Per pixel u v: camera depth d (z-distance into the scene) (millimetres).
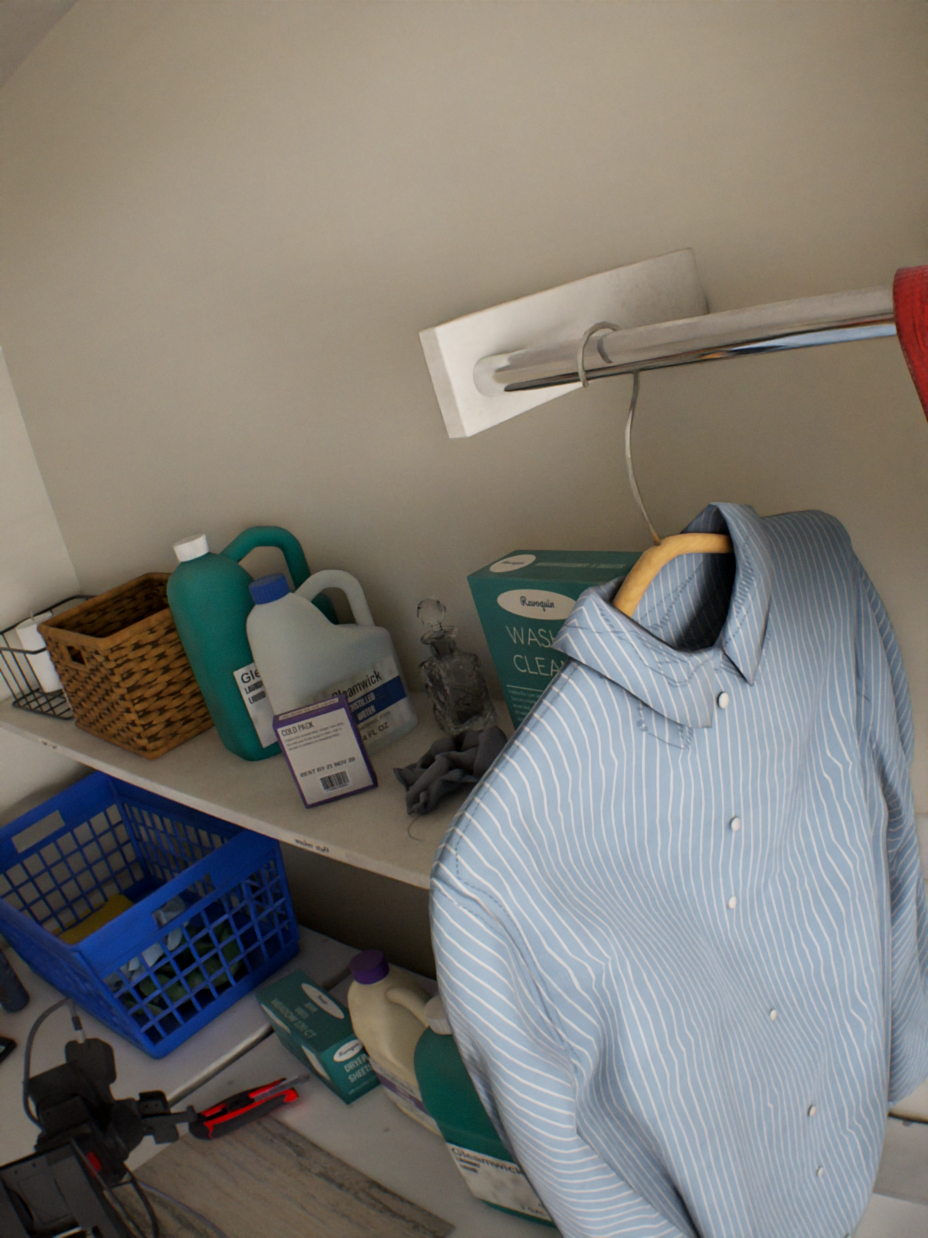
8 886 1738
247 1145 1081
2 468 1795
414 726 1182
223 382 1325
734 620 633
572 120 852
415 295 1046
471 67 895
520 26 845
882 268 731
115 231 1378
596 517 1002
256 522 1391
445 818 955
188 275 1294
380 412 1145
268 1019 1271
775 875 732
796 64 708
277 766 1171
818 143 724
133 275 1384
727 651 625
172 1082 1229
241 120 1120
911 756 831
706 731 622
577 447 985
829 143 718
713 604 680
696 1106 596
